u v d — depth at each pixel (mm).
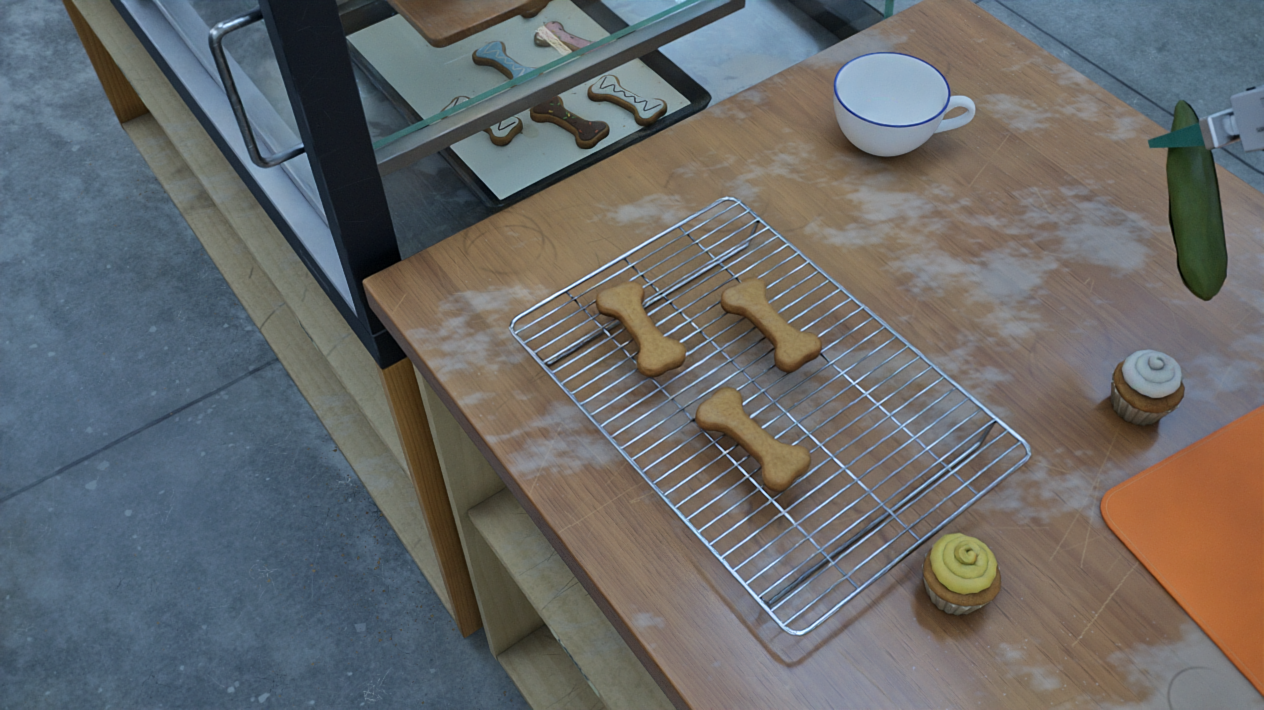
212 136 1392
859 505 900
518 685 1638
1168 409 914
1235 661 815
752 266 1016
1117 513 889
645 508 902
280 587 1857
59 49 2716
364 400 1540
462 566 1557
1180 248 862
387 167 1029
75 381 2117
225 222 2209
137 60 1988
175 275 2273
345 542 1905
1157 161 1130
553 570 1304
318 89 915
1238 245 1061
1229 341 993
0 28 2770
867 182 1119
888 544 847
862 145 1110
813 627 808
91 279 2270
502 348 1001
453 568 1546
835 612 816
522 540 1328
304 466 1997
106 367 2136
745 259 1060
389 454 1880
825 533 886
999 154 1140
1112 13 2737
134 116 2396
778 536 852
